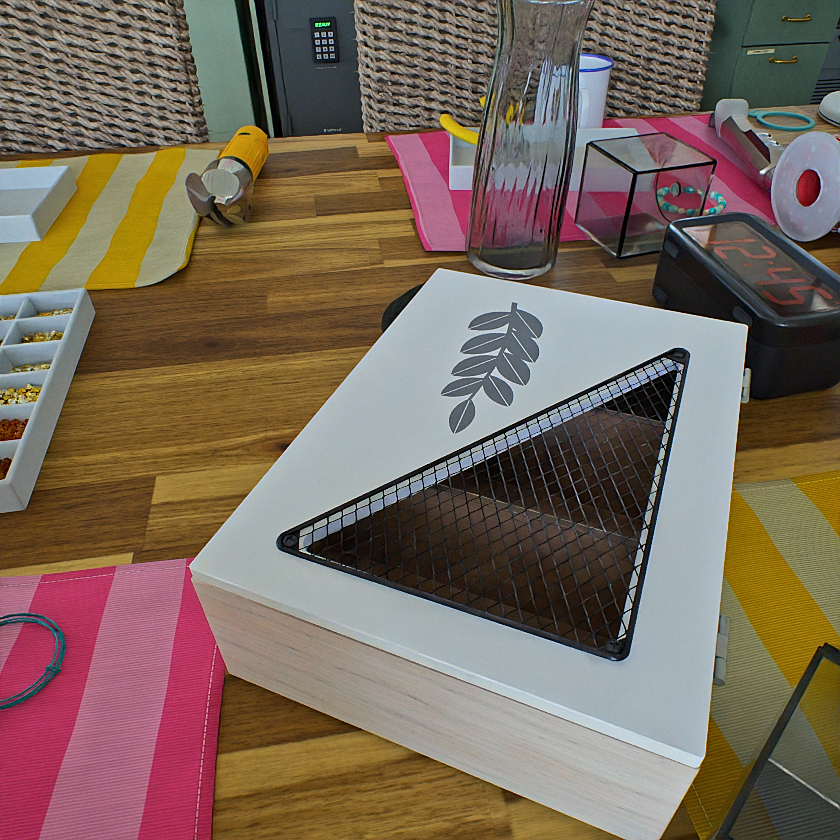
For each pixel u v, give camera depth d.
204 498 0.379
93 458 0.404
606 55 0.886
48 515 0.370
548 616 0.310
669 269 0.501
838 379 0.439
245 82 2.549
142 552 0.351
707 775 0.264
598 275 0.568
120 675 0.298
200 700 0.288
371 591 0.234
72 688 0.294
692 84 0.907
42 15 0.760
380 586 0.236
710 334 0.354
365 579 0.236
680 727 0.197
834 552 0.346
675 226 0.497
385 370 0.333
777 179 0.624
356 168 0.755
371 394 0.319
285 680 0.278
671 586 0.234
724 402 0.310
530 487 0.373
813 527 0.357
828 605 0.323
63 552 0.351
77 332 0.483
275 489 0.272
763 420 0.427
